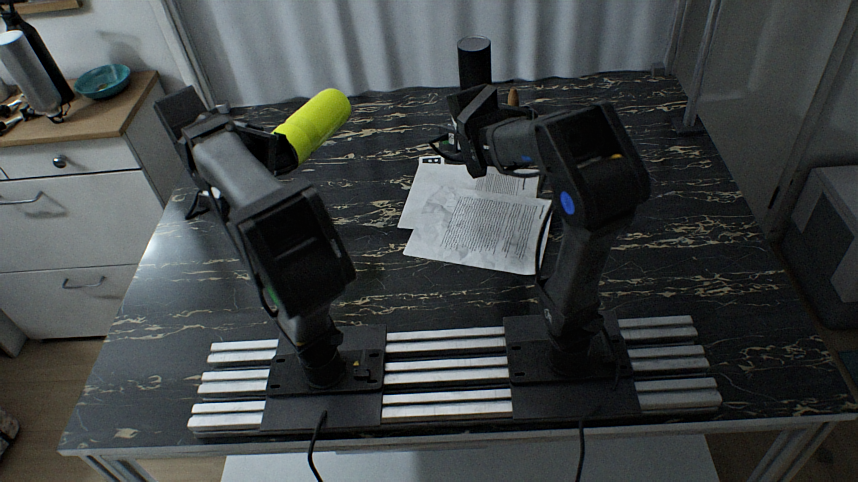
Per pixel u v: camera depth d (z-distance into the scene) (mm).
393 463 1524
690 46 1633
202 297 1166
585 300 799
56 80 1571
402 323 1074
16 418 1996
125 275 1919
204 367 1049
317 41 1531
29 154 1569
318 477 893
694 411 890
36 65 1420
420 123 1510
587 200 616
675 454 1467
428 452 1535
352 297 1129
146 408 1001
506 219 1230
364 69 1600
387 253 1201
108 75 1672
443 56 1558
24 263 1879
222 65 1583
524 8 1470
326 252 631
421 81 1625
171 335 1107
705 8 1555
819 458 1646
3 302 2023
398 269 1167
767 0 1538
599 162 642
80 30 1634
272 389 938
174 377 1040
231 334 1095
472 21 1499
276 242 639
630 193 630
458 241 1204
